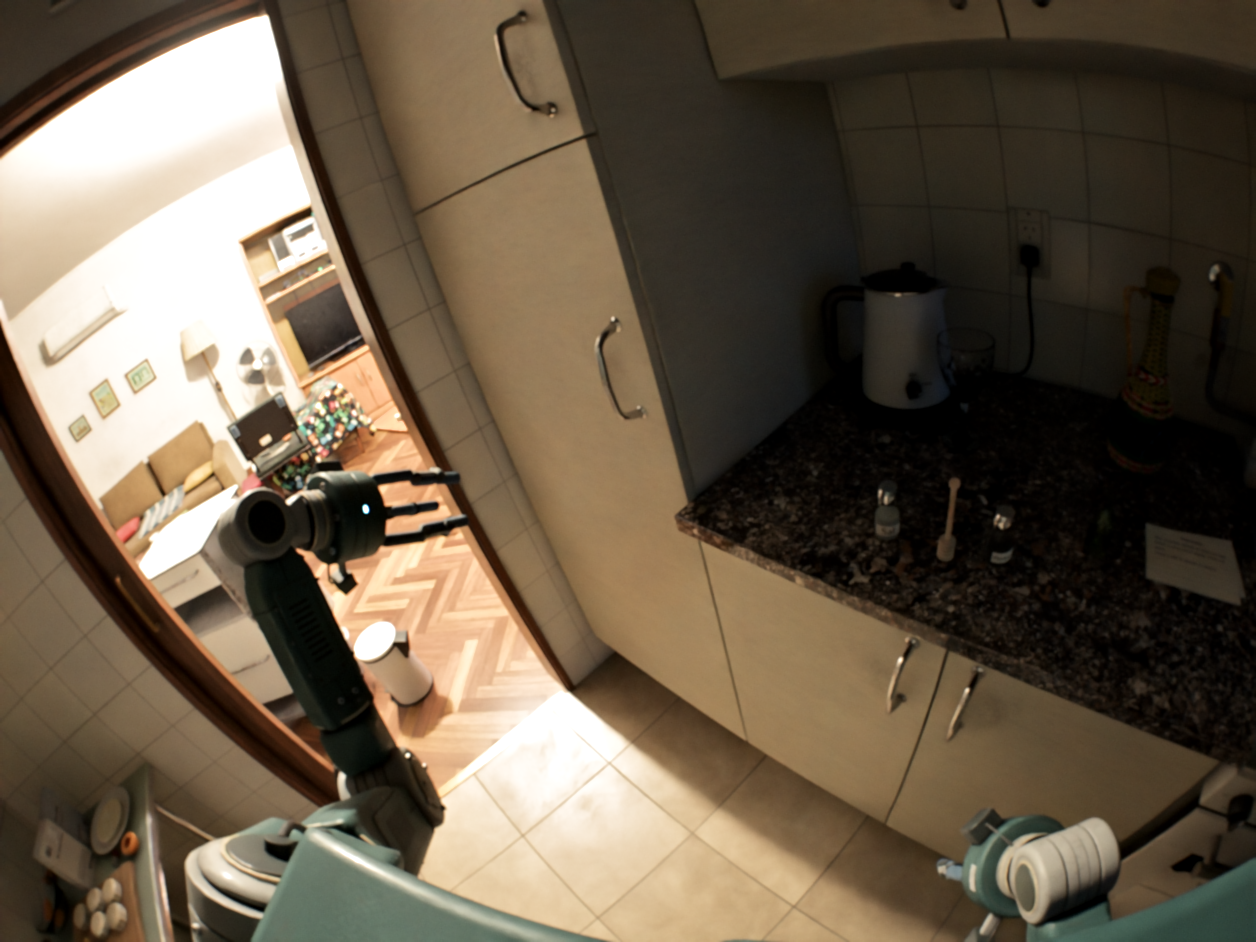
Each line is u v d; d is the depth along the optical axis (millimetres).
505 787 1342
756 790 1174
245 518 392
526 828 1217
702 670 1093
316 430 3475
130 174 1850
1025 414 696
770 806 1125
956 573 513
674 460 728
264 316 3915
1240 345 405
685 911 941
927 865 854
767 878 965
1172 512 436
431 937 91
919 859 875
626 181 545
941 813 692
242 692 934
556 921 970
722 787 1208
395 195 894
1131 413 479
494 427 1207
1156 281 383
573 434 914
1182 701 270
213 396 3758
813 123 741
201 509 1475
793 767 1044
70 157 1128
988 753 535
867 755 775
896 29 379
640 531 931
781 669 831
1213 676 264
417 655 1887
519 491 1299
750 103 635
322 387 3611
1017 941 595
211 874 127
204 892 116
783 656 802
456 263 888
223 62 1366
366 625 2108
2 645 447
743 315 737
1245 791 188
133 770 691
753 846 1046
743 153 653
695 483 760
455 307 999
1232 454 443
